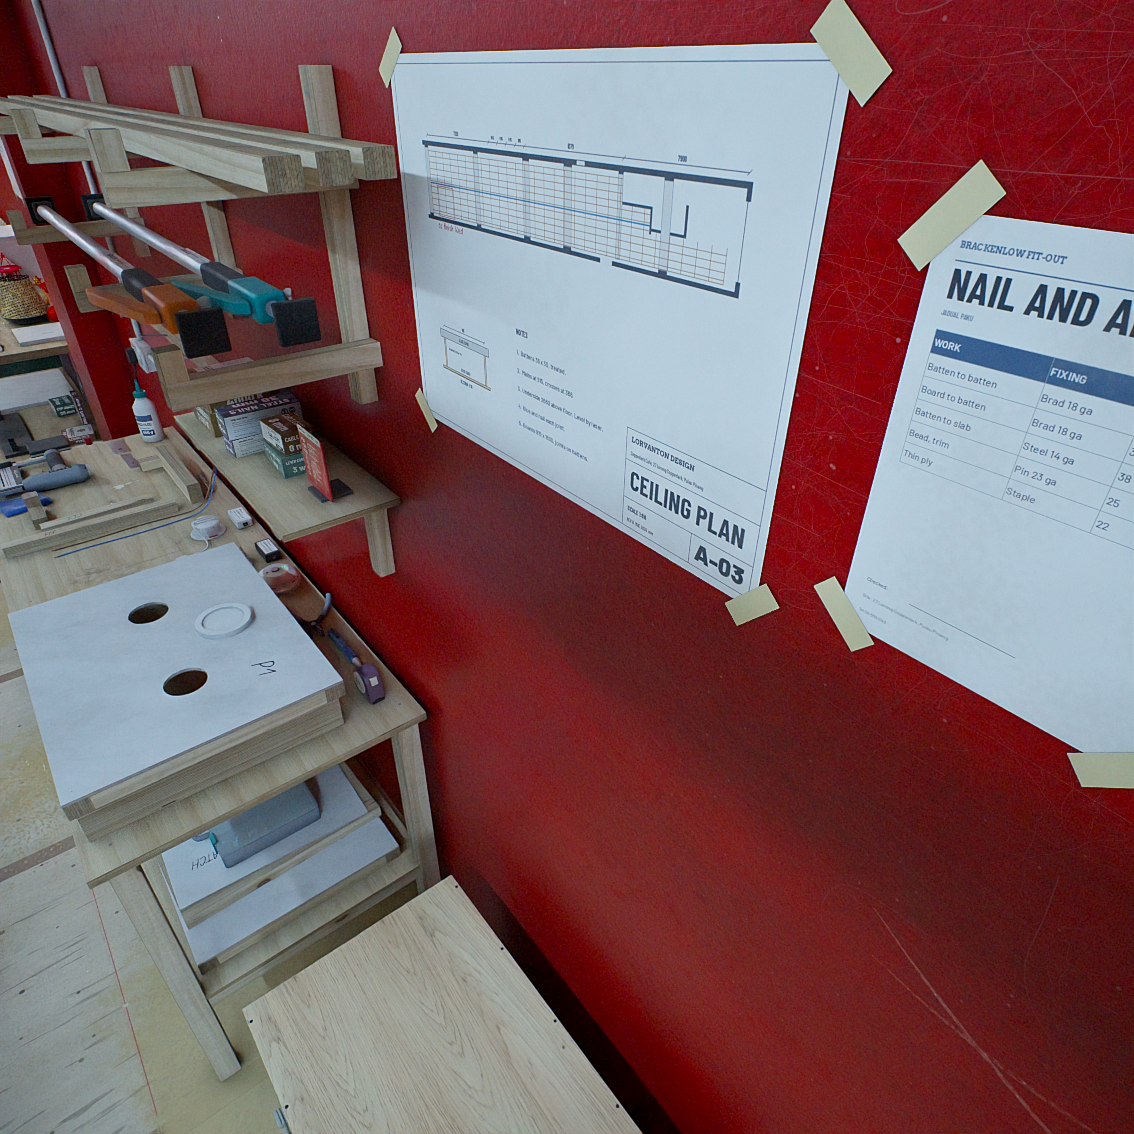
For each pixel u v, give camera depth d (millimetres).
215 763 1299
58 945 1871
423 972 1342
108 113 1302
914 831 614
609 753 978
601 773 1015
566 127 650
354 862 1691
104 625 1475
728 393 609
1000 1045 619
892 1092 753
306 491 1261
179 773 1263
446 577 1207
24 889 1998
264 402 1380
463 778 1489
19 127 1197
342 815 1754
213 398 988
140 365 2627
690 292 604
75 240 1649
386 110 872
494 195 763
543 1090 1187
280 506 1218
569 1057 1227
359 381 1143
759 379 579
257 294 1179
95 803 1147
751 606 672
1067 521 439
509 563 1017
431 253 899
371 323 1102
